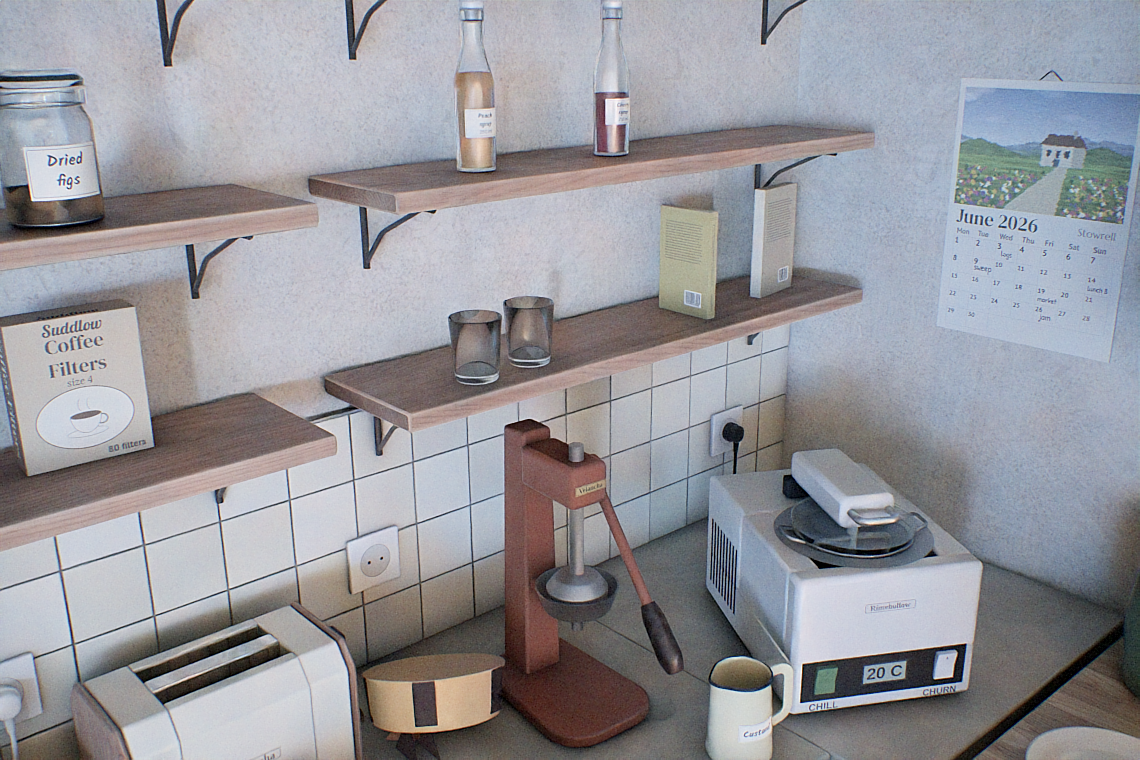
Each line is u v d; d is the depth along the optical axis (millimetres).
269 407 1382
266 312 1440
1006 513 1919
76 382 1186
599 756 1450
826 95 2010
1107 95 1639
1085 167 1686
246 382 1445
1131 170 1637
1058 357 1788
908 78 1880
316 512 1536
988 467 1926
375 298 1546
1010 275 1814
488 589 1790
